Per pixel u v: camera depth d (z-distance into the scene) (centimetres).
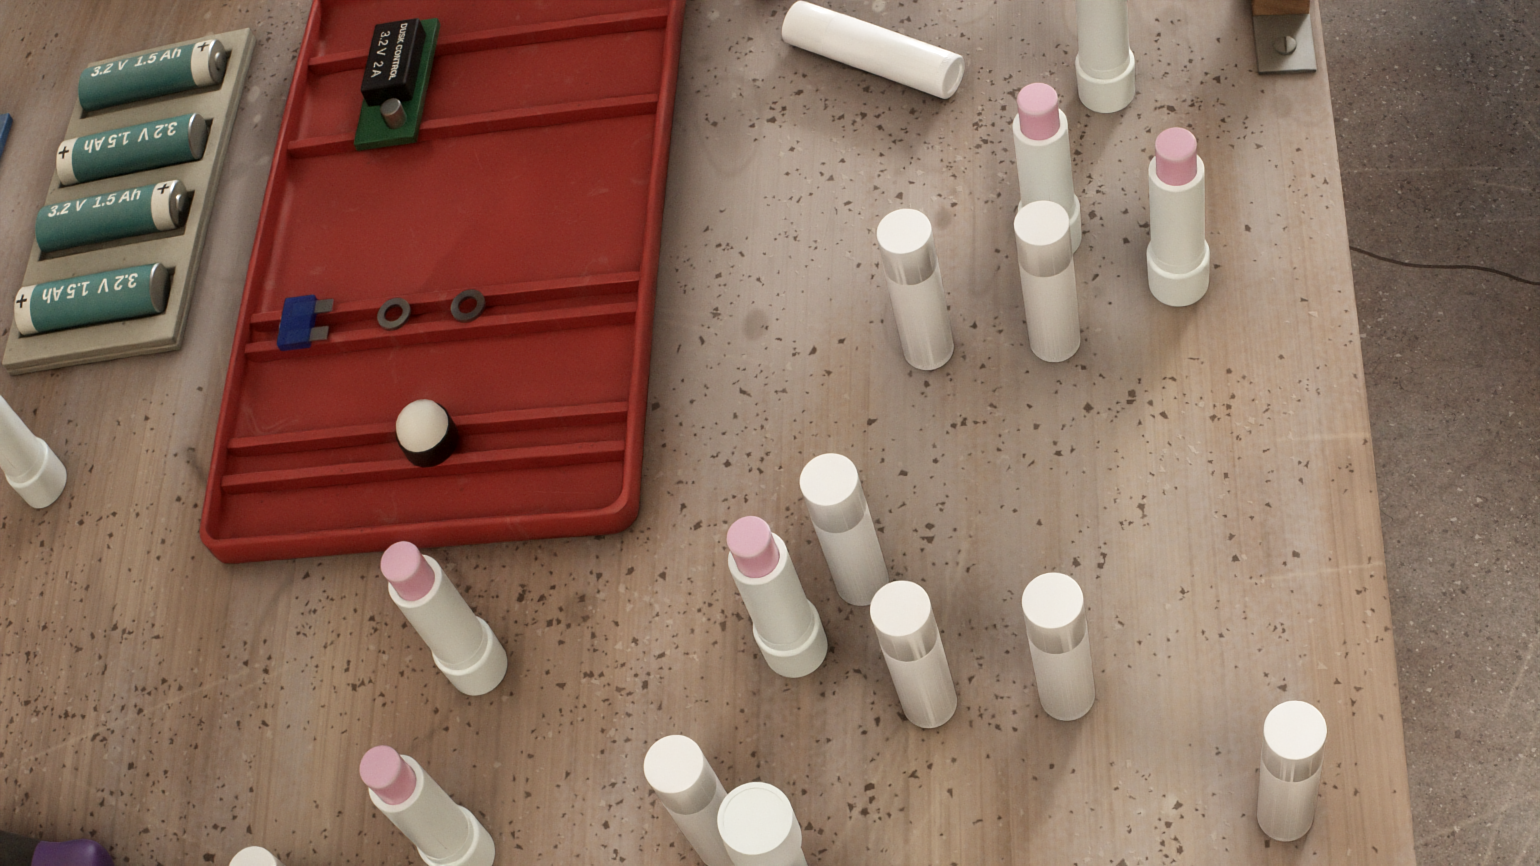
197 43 69.9
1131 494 63.4
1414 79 179.4
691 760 53.2
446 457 63.1
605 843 59.2
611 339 65.6
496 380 65.1
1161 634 61.6
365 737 60.6
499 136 69.2
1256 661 61.2
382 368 65.4
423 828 54.6
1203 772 59.8
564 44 70.8
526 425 64.0
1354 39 181.3
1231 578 62.3
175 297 66.4
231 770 60.2
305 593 62.6
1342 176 175.1
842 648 61.5
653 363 65.7
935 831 59.2
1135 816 59.3
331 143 68.6
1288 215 67.5
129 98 70.1
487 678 60.4
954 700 60.2
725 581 62.5
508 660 61.5
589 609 62.2
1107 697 60.8
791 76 70.3
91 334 65.9
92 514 64.0
